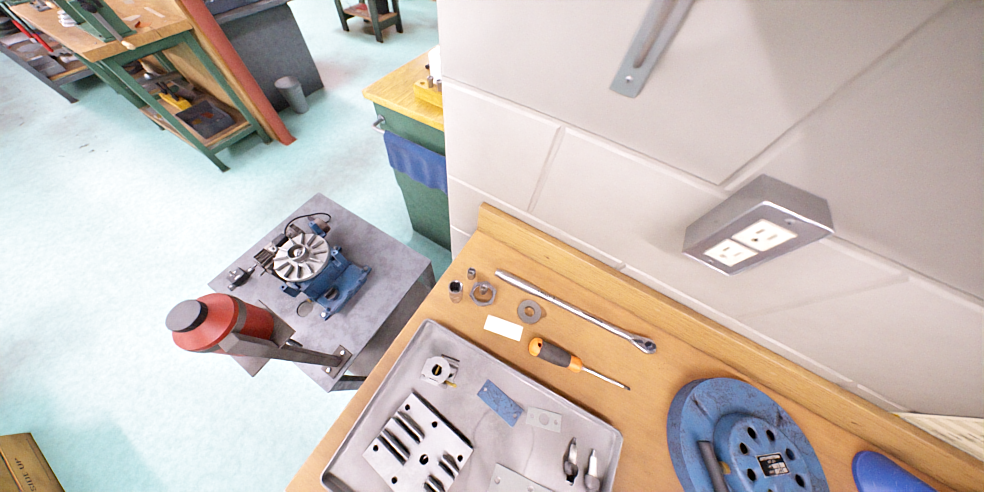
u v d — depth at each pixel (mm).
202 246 1527
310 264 708
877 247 235
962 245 201
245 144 2013
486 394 435
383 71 2685
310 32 3140
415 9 3681
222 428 1077
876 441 407
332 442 393
